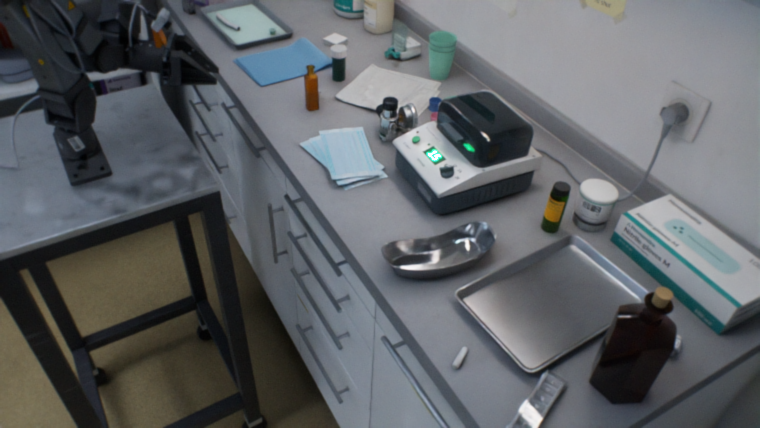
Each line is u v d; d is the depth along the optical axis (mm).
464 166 1097
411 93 1451
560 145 1314
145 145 1192
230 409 1565
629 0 1083
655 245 994
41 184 1088
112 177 1112
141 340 1957
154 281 2152
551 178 1221
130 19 1156
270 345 1962
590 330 926
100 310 2043
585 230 1102
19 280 1004
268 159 1437
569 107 1297
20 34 961
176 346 1944
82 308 2047
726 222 1048
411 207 1135
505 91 1440
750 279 932
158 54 1186
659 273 1002
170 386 1833
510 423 784
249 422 1648
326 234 1215
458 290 957
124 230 1060
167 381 1846
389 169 1223
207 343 1958
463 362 875
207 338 1958
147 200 1066
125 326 1743
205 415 1540
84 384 1594
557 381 836
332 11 1815
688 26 999
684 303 972
